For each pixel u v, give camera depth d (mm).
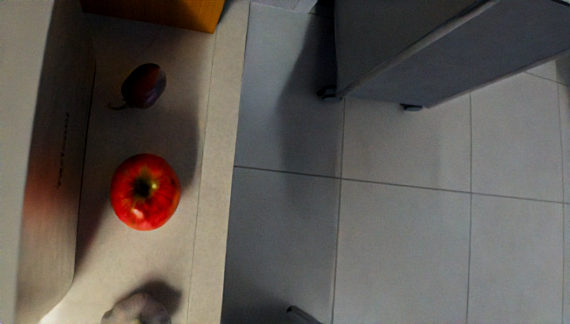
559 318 1715
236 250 1319
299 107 1454
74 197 325
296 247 1381
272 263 1349
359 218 1466
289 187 1402
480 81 1210
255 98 1409
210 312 401
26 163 194
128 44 412
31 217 209
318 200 1428
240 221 1336
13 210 187
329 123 1481
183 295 396
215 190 420
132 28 415
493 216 1660
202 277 404
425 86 1278
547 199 1778
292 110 1444
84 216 377
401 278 1487
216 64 438
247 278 1317
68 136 286
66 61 256
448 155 1626
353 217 1460
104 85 399
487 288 1604
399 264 1492
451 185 1611
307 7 459
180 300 394
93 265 374
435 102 1451
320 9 1536
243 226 1337
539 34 870
